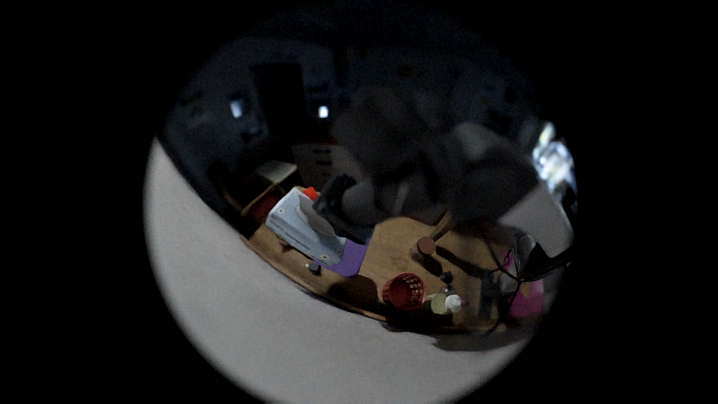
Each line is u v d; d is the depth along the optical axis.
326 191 0.157
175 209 0.058
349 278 0.383
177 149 0.479
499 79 1.381
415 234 0.485
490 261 0.372
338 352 0.059
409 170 0.101
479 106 2.461
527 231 0.065
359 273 0.394
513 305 0.215
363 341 0.096
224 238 0.184
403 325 0.242
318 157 1.153
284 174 0.814
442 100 2.980
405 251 0.441
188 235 0.058
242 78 1.120
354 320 0.184
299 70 2.153
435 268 0.391
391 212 0.126
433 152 0.071
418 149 0.075
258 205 0.851
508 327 0.142
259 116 1.900
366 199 0.134
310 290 0.325
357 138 0.083
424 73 2.547
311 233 0.231
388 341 0.113
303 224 0.229
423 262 0.409
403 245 0.456
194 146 0.921
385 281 0.375
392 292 0.348
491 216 0.073
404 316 0.298
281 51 1.344
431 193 0.104
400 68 2.695
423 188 0.095
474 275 0.342
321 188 1.493
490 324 0.209
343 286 0.365
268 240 0.458
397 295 0.341
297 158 1.201
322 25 0.983
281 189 0.820
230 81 0.952
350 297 0.343
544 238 0.053
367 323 0.192
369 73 3.133
